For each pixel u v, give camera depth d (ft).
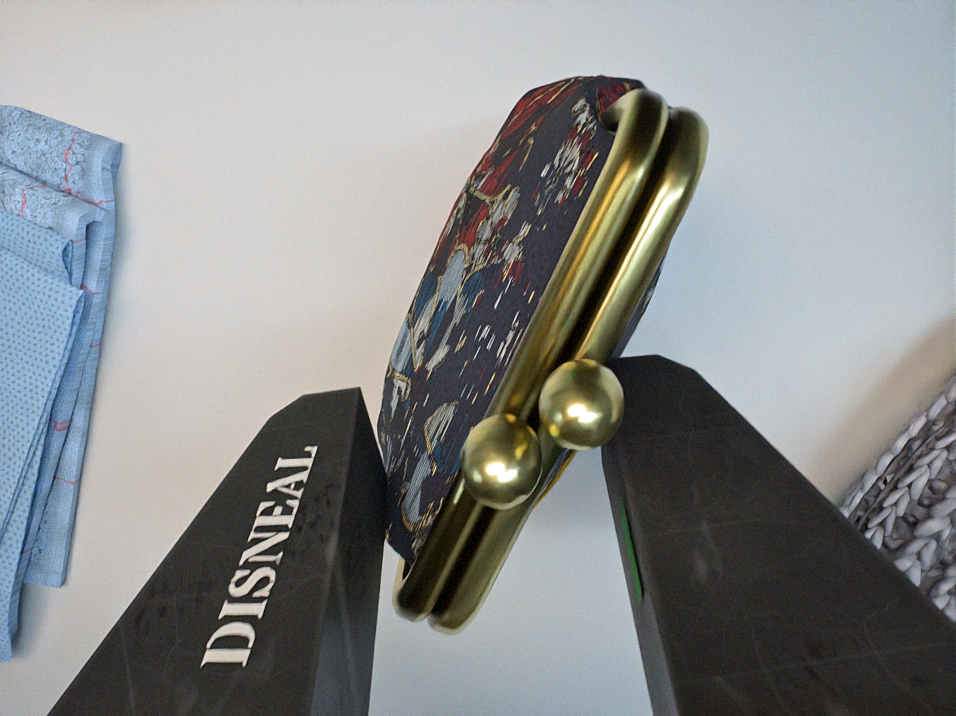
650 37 0.672
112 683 0.303
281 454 0.392
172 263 0.796
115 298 0.815
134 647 0.314
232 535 0.354
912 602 0.283
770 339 0.681
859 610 0.283
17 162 0.786
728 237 0.678
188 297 0.796
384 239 0.745
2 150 0.787
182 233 0.789
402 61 0.721
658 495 0.337
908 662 0.266
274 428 0.409
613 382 0.311
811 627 0.281
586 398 0.301
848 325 0.666
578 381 0.305
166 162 0.784
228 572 0.337
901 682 0.261
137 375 0.820
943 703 0.254
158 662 0.307
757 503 0.327
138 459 0.832
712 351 0.692
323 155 0.748
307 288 0.767
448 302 0.443
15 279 0.750
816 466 0.685
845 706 0.257
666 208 0.318
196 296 0.794
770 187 0.666
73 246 0.743
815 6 0.642
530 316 0.358
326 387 0.776
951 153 0.634
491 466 0.312
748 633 0.282
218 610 0.322
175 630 0.318
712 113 0.669
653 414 0.377
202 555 0.347
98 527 0.853
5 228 0.743
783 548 0.308
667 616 0.291
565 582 0.747
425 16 0.711
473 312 0.409
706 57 0.665
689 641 0.282
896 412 0.666
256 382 0.791
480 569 0.368
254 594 0.325
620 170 0.316
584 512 0.735
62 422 0.803
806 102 0.652
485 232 0.426
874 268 0.656
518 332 0.363
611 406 0.303
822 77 0.647
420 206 0.733
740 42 0.657
